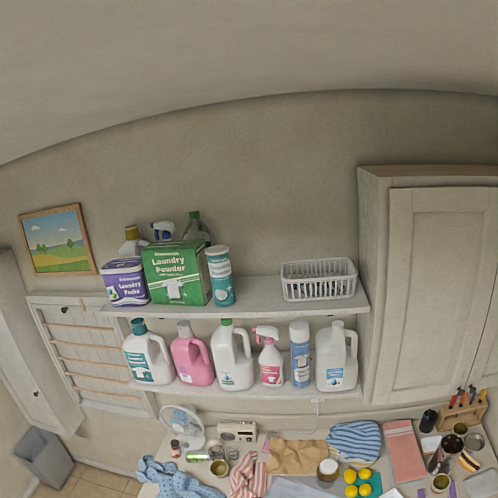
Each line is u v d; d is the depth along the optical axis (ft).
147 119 3.428
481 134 2.755
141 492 3.723
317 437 4.487
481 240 2.229
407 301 2.551
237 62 1.642
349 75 2.182
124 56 1.185
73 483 6.276
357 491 3.243
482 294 2.365
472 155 2.873
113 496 6.026
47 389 4.980
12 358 4.661
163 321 4.425
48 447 6.048
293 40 1.294
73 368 5.271
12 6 0.480
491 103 2.583
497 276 2.275
